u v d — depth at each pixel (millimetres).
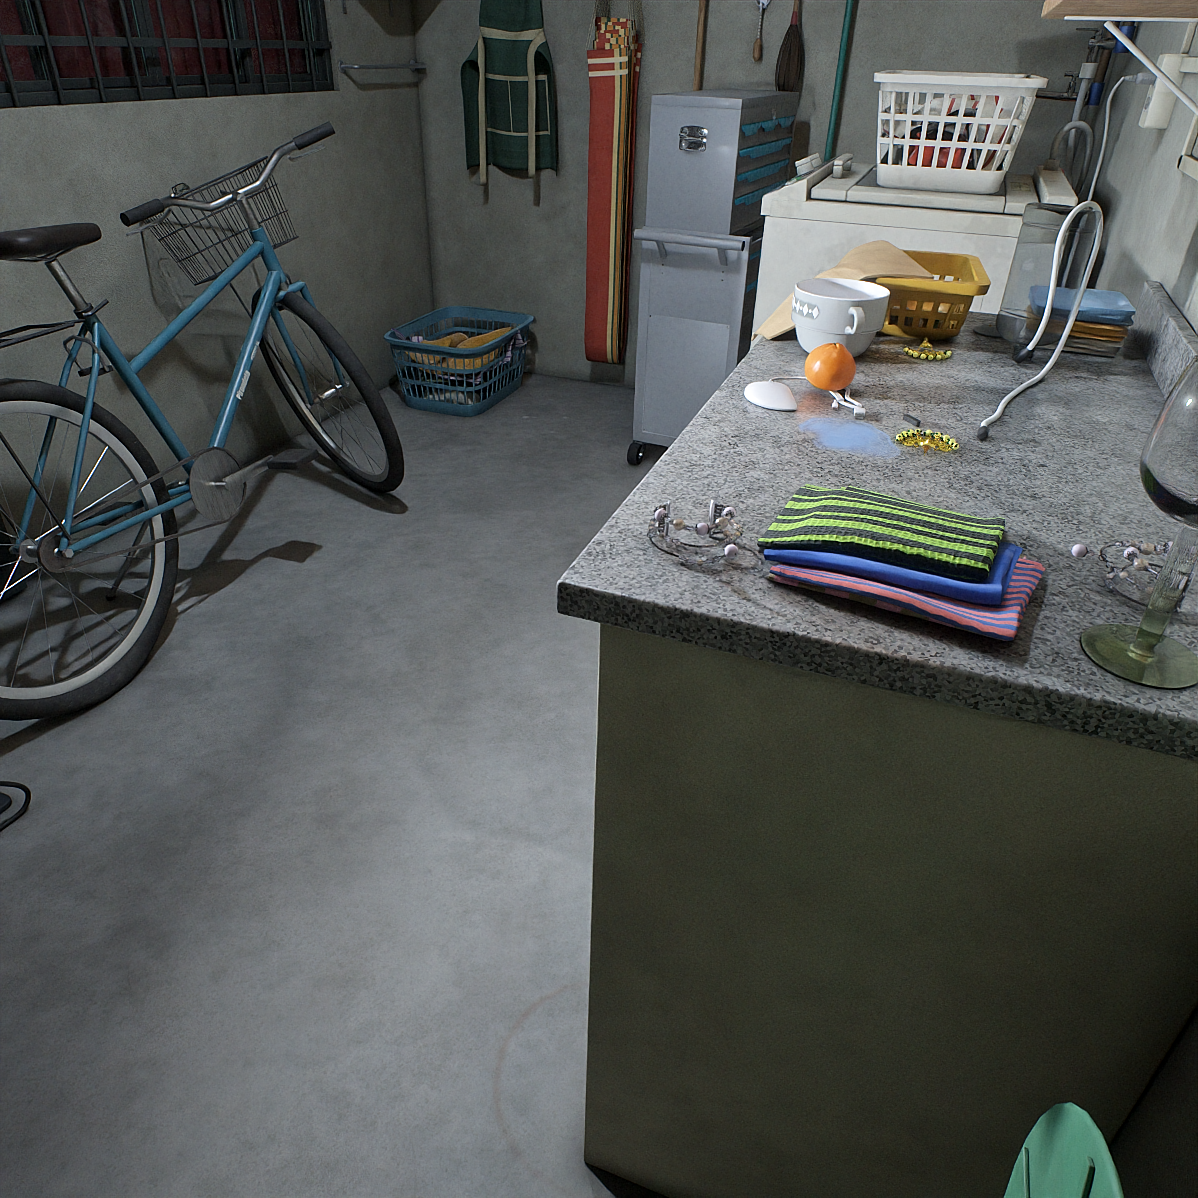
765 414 989
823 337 1136
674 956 862
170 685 1932
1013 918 691
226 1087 1198
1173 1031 689
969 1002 752
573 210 3417
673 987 886
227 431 2173
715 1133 988
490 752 1775
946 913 713
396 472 2536
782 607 648
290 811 1627
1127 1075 728
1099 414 1016
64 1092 1187
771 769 705
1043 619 643
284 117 2779
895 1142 881
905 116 1801
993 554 678
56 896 1455
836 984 799
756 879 771
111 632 2096
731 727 699
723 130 2421
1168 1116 684
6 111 1985
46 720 1824
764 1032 870
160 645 2057
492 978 1347
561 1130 1162
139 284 2407
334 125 3002
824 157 2971
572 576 678
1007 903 686
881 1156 900
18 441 2175
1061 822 633
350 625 2146
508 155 3355
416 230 3586
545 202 3440
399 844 1567
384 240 3399
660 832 785
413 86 3368
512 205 3493
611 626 692
